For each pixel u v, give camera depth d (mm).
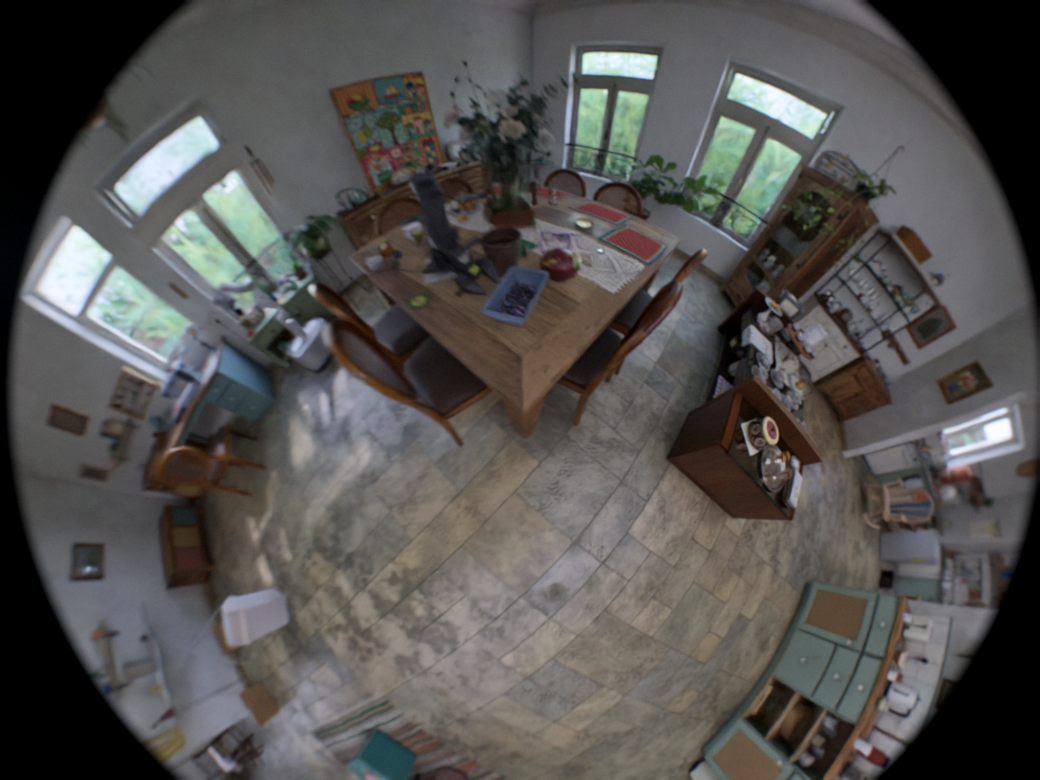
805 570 647
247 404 1131
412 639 744
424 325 690
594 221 1035
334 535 997
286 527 956
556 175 1291
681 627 726
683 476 1170
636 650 699
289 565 825
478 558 1016
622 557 994
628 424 1330
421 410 758
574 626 821
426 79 726
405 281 805
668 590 865
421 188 477
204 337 735
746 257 1449
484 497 1165
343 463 1218
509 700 562
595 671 655
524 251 787
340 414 1373
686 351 1574
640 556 985
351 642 652
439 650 727
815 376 1376
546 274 684
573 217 1050
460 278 619
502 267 726
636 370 1494
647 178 1593
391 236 1048
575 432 1318
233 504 924
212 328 785
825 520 782
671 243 981
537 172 2378
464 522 1103
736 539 935
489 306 636
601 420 1348
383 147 1092
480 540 1061
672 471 1189
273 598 592
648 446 1266
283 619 562
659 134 1195
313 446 1257
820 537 729
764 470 682
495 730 417
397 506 1124
